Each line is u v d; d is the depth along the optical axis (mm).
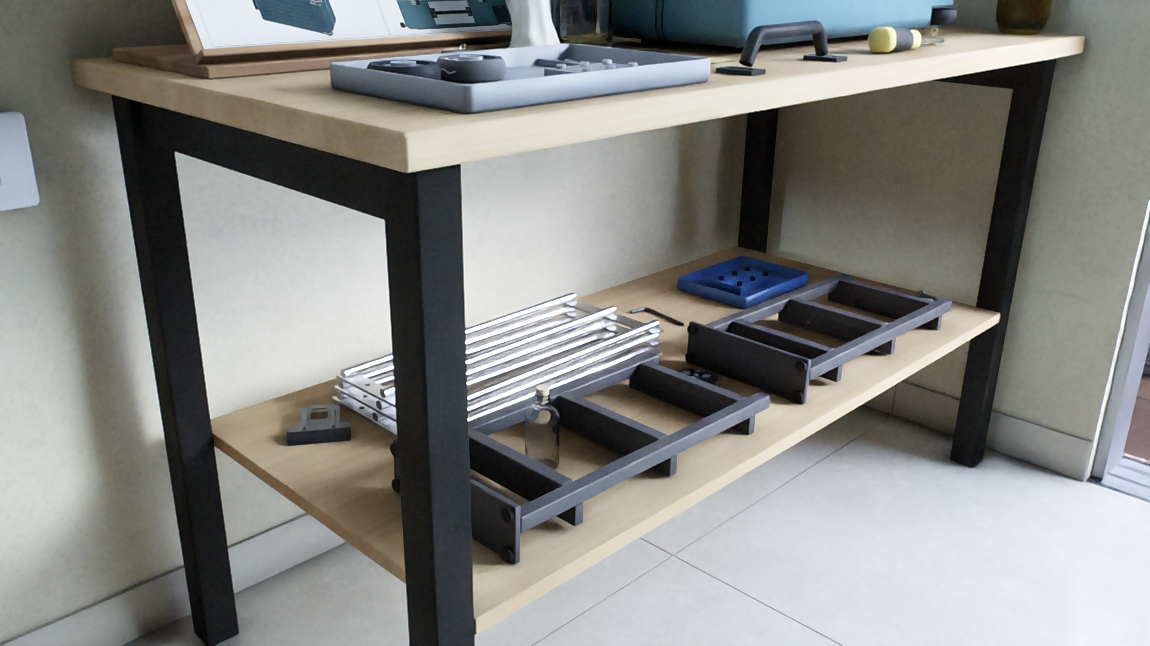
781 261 1913
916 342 1526
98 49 1084
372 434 1216
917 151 1796
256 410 1274
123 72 955
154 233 1091
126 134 1057
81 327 1150
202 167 1205
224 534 1259
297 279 1343
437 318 758
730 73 989
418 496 815
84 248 1129
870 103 1837
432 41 1070
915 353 1485
